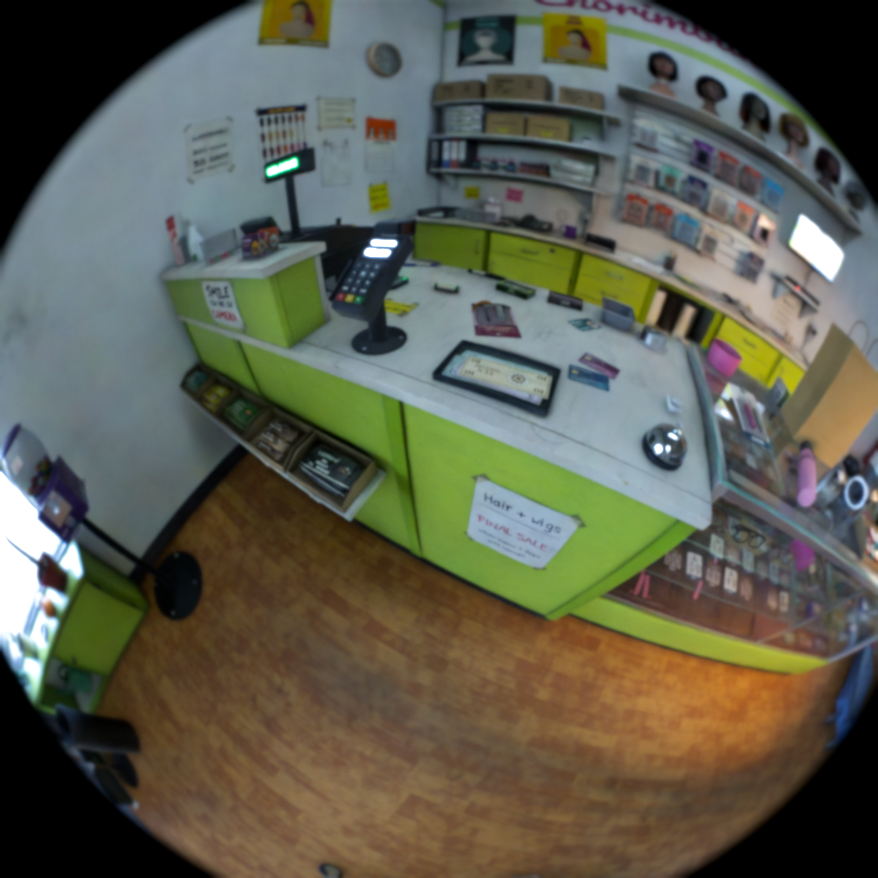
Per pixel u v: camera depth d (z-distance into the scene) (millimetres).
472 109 1186
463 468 603
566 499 516
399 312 691
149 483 976
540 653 985
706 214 1097
